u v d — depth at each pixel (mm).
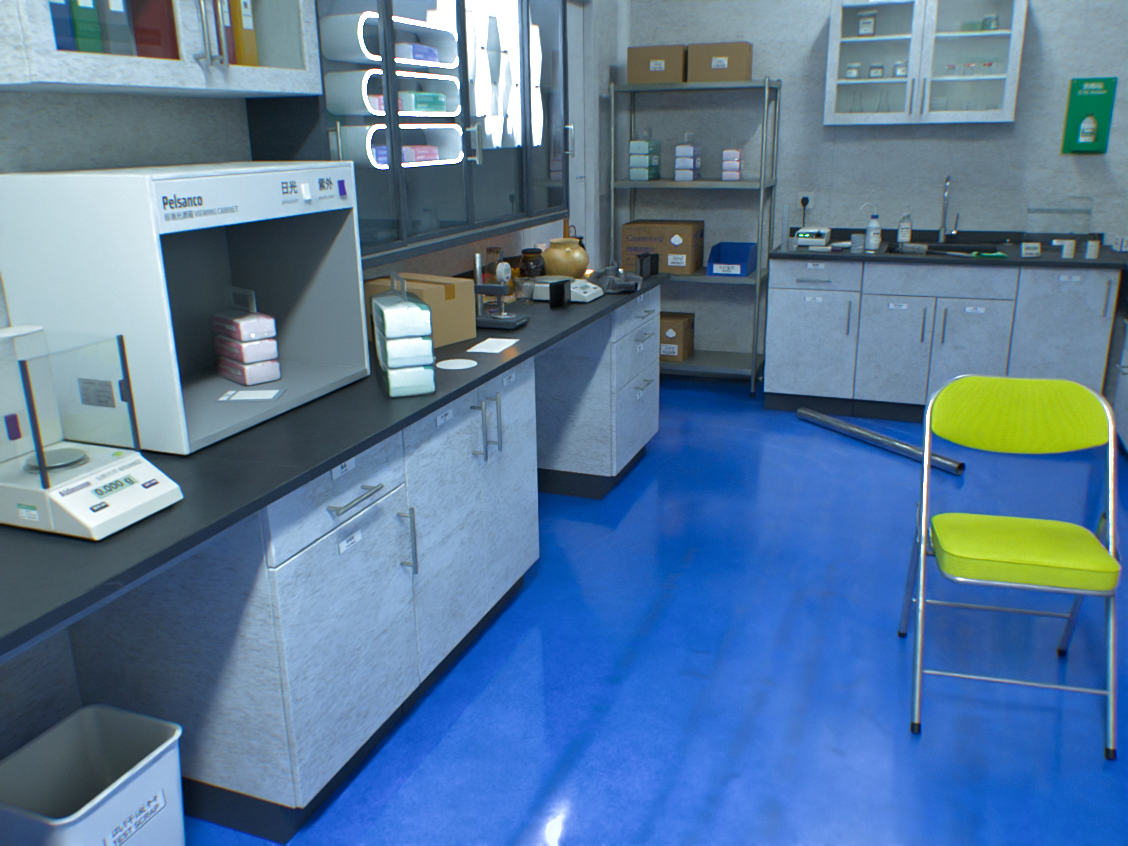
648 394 4195
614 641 2825
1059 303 4390
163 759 1804
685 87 4993
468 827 2081
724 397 5344
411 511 2211
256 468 1825
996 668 2649
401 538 2261
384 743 2373
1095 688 2547
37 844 1648
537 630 2895
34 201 1838
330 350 2493
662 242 5313
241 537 1823
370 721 2206
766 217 5422
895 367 4742
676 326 5439
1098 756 2275
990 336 4539
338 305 2443
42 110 2017
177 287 2366
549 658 2740
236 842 2050
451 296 2825
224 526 1604
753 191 5408
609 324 3665
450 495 2481
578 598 3087
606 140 5384
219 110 2506
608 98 5350
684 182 5136
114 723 1916
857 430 4563
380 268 3308
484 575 2731
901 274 4607
